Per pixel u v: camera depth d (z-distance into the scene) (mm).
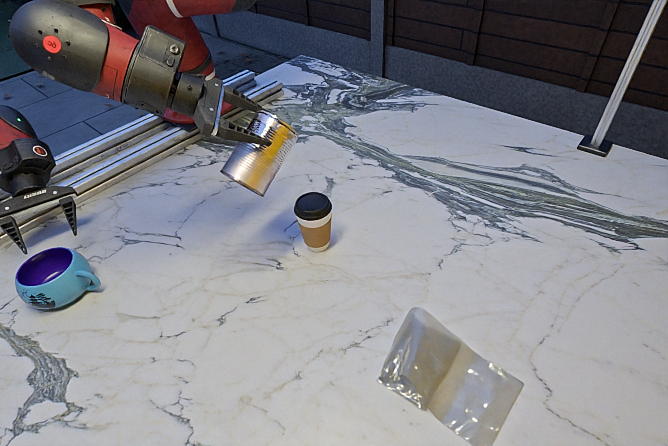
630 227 745
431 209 813
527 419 513
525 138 980
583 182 847
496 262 703
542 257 705
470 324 617
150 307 675
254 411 540
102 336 639
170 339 628
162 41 513
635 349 573
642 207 782
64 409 556
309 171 932
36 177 741
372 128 1056
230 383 570
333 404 541
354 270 708
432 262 711
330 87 1248
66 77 477
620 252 703
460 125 1041
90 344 629
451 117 1074
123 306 679
